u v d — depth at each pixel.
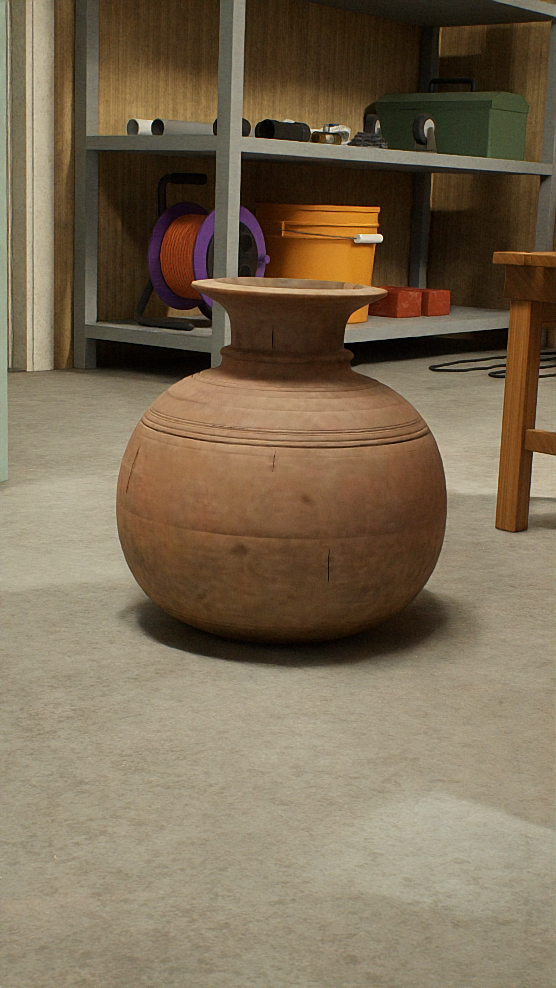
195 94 3.305
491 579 1.476
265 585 1.155
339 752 0.997
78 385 2.847
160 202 3.104
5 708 1.059
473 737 1.034
